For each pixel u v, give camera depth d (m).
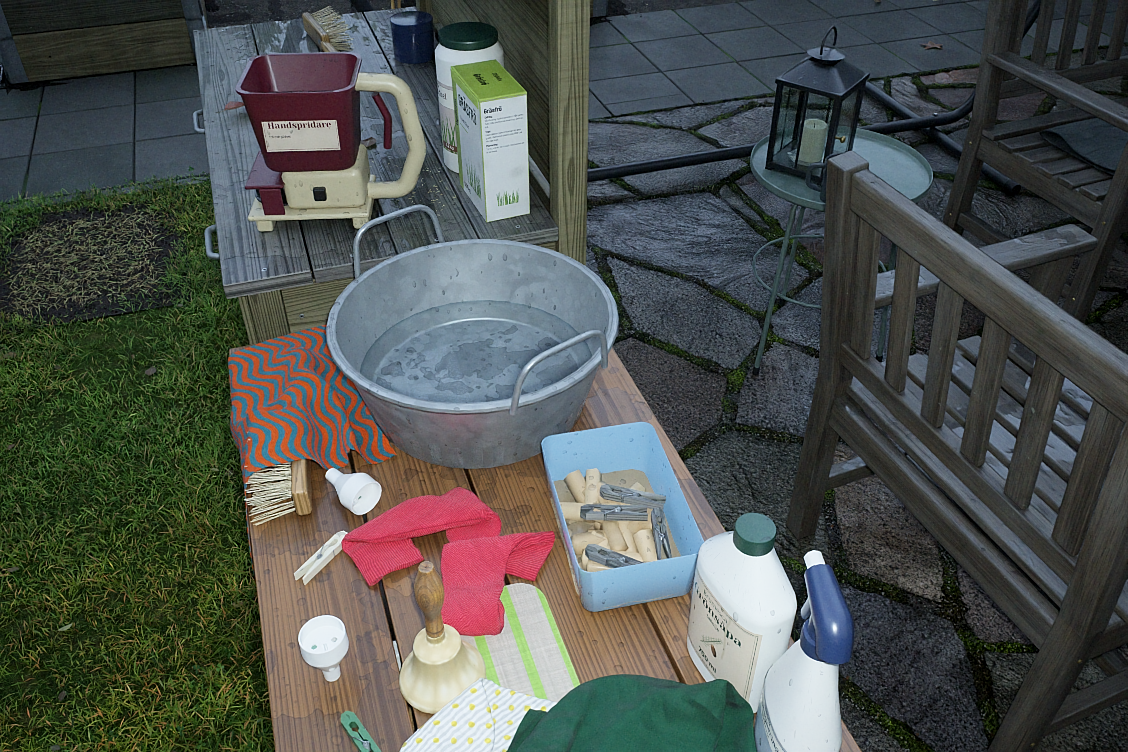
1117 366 1.143
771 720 0.802
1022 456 1.386
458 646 0.892
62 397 2.451
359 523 1.084
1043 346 1.244
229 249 1.396
